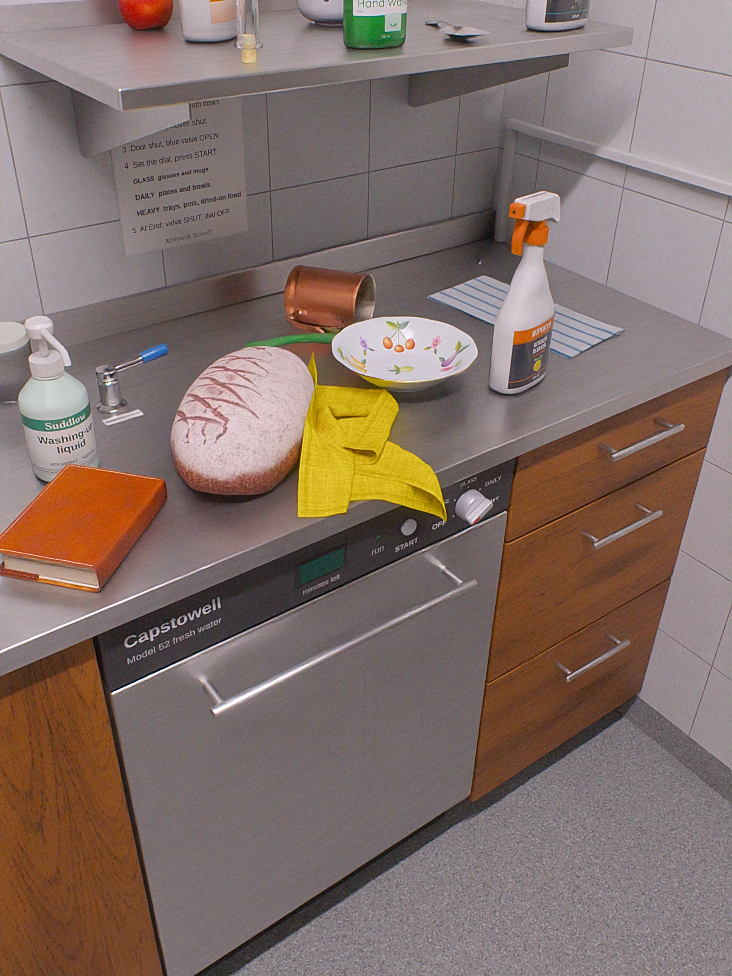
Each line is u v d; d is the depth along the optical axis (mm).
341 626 1180
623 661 1767
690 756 1845
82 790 1037
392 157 1593
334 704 1254
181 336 1421
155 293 1427
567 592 1500
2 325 1229
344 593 1152
